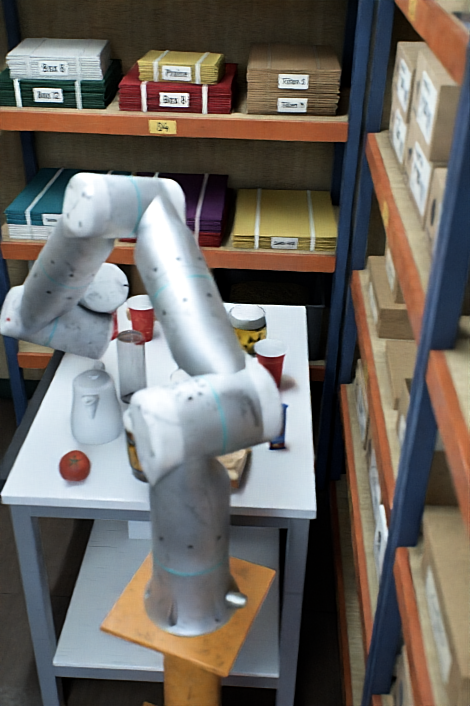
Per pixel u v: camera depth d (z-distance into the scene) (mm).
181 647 1239
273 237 2272
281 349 1887
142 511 1589
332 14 2338
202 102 2101
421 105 1489
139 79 2134
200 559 1195
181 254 1205
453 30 1060
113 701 2021
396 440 1535
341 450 2521
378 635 1431
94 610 1980
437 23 1159
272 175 2603
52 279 1400
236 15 2355
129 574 2081
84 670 1861
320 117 2101
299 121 2067
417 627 1159
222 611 1273
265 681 1847
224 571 1250
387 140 1932
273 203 2487
